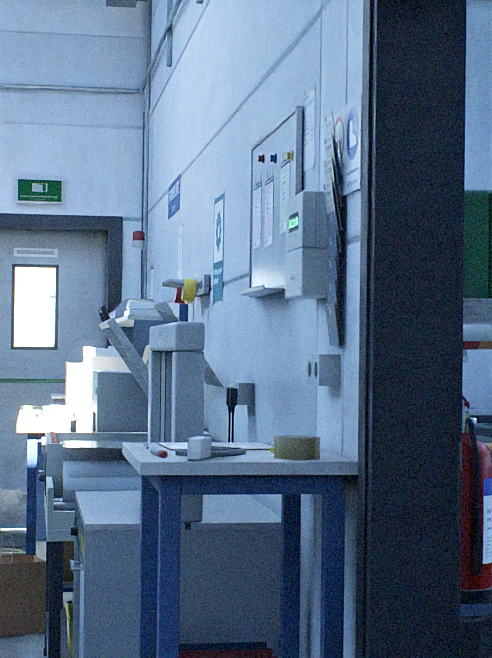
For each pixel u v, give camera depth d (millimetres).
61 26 9270
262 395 4383
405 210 2986
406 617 2975
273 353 4194
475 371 6783
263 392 4365
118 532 3645
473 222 3129
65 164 9262
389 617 2969
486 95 6810
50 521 4557
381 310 2975
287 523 3562
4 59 9207
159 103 8230
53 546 4572
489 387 6793
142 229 9247
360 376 3043
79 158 9277
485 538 3235
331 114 3245
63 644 4919
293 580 3563
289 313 3942
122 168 9321
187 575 3673
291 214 3502
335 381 3273
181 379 3677
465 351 6610
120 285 9301
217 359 5466
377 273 2975
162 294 7849
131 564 3650
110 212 9305
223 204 5348
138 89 9286
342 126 3260
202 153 6067
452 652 2990
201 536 3680
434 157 2998
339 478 3064
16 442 9385
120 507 4009
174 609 3003
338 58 3352
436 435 2991
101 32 9311
